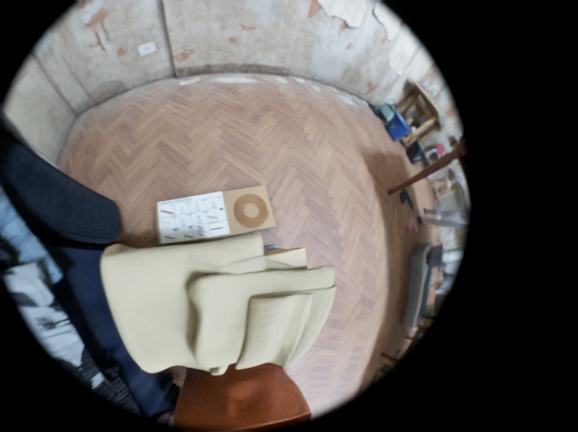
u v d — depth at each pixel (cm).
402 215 48.0
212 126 60.3
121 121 63.0
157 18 31.1
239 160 54.5
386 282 34.1
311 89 80.3
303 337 12.1
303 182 52.4
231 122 61.4
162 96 69.6
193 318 15.7
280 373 14.0
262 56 67.7
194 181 51.1
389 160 63.5
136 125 61.1
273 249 32.6
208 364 9.7
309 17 31.7
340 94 86.2
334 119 69.1
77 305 9.2
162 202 42.9
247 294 16.6
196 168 52.9
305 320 13.4
